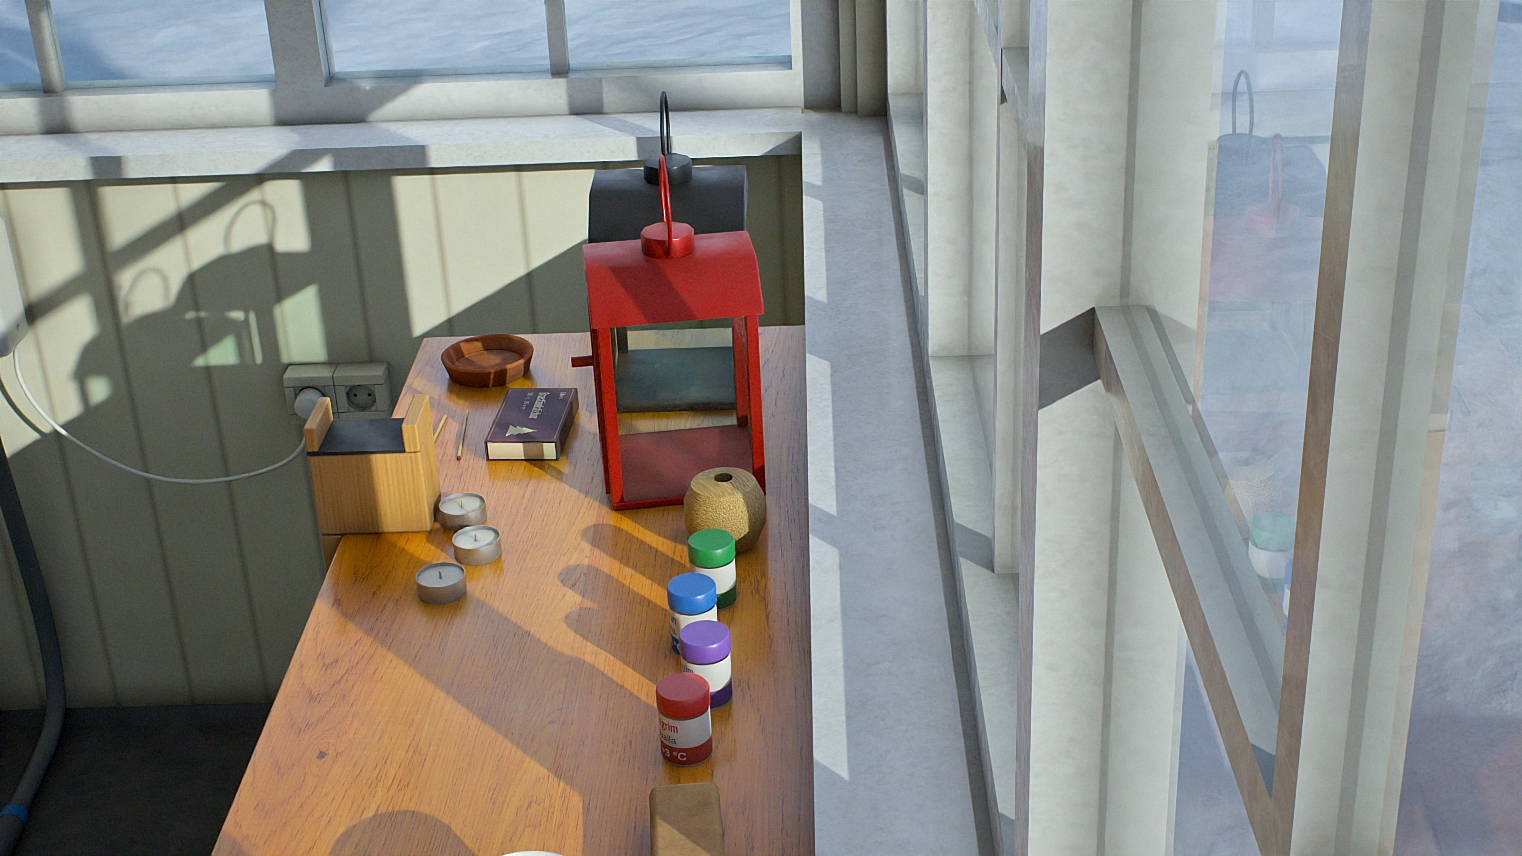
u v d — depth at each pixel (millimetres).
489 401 1863
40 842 2579
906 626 1381
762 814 1281
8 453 2683
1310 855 503
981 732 1226
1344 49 428
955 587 1425
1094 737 926
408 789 1321
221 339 2604
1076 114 793
